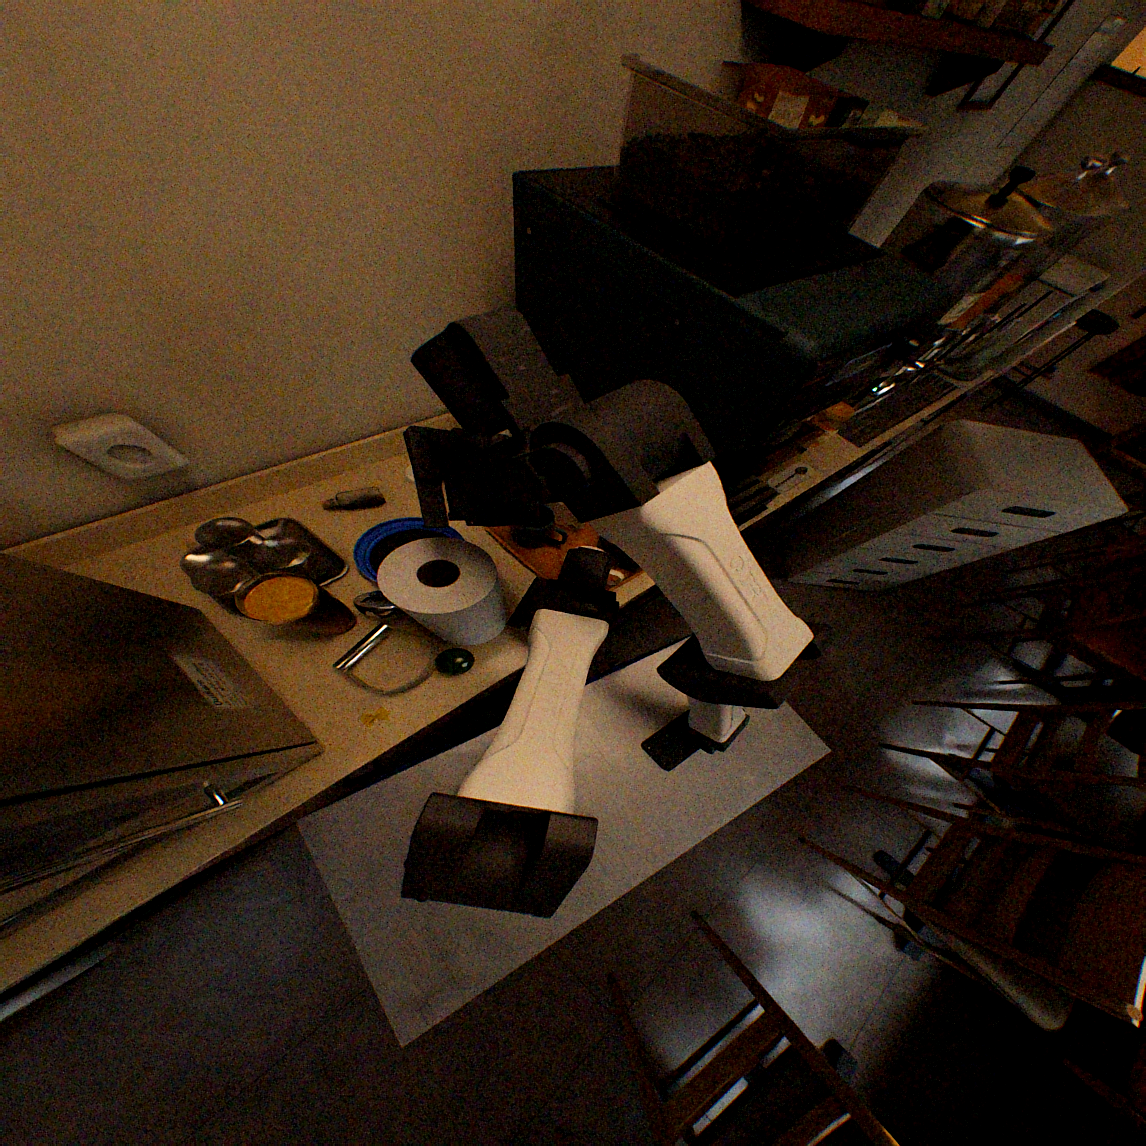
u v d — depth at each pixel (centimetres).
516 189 39.9
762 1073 76.2
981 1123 107.3
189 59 28.8
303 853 111.9
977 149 98.6
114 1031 91.9
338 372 55.0
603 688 63.9
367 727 52.1
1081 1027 71.6
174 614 47.4
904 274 42.0
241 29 29.0
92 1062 89.3
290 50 30.9
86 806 22.2
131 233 34.2
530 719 23.0
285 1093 91.6
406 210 43.7
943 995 120.1
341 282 46.1
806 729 66.1
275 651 54.6
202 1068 91.4
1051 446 115.9
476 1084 96.9
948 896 95.3
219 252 38.2
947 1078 111.3
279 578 45.9
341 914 46.5
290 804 47.0
